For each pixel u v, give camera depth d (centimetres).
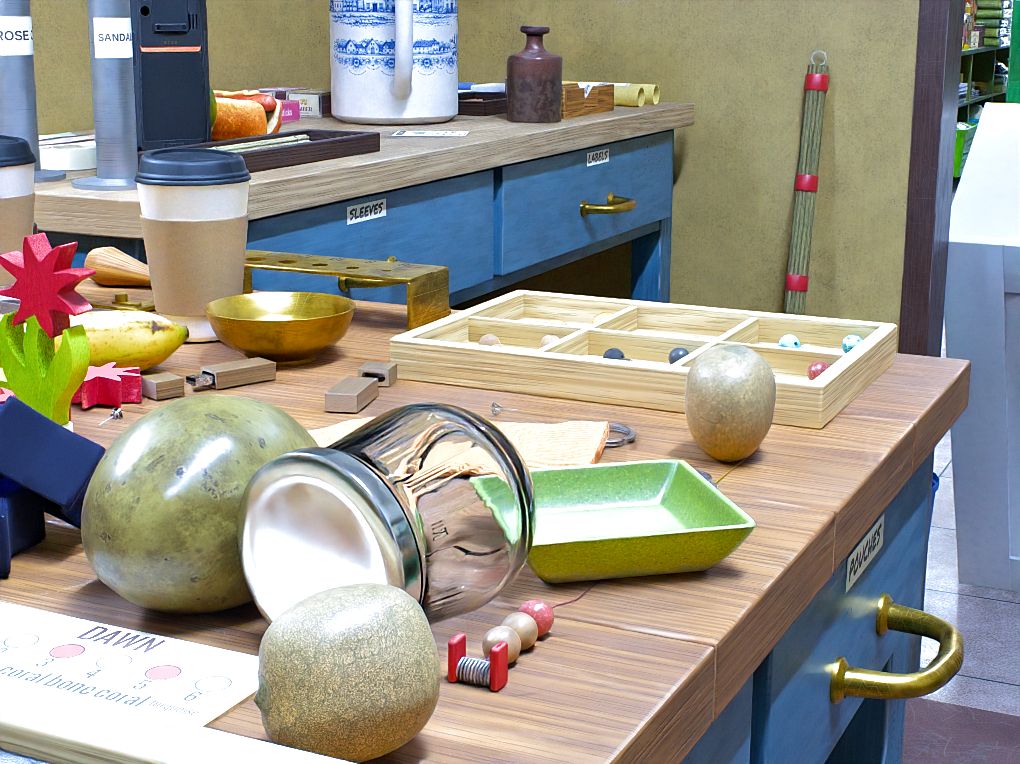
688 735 49.1
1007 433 250.4
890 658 88.9
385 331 97.3
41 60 169.4
